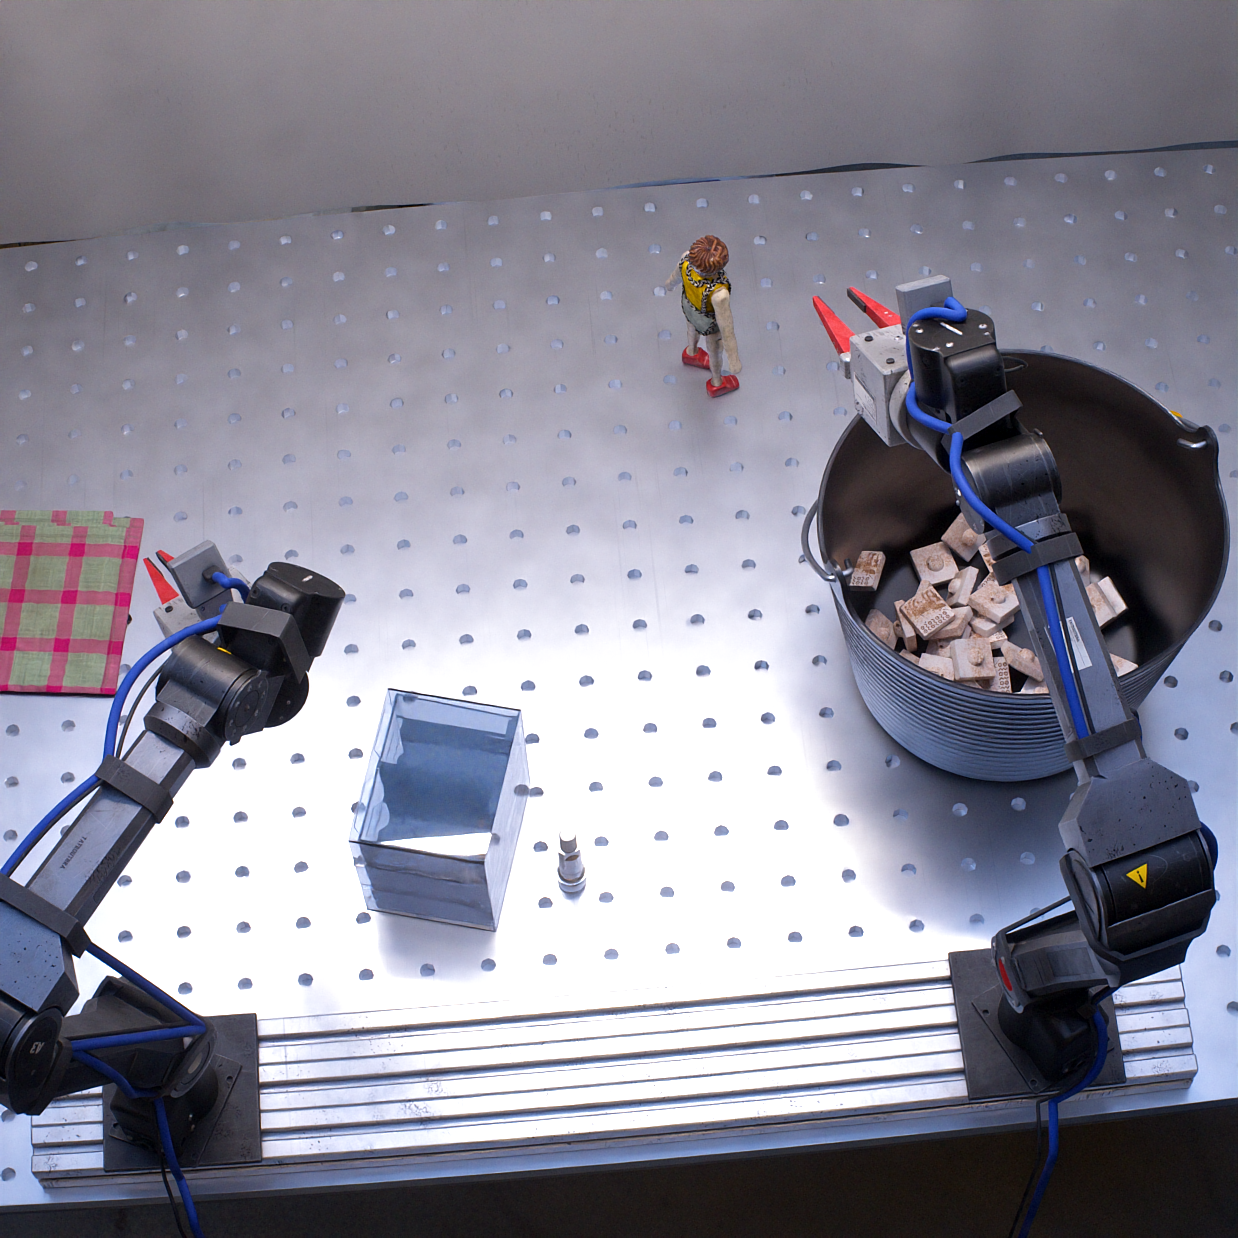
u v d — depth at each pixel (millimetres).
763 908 2235
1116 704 1736
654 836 2272
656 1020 2145
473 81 2455
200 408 2495
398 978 2210
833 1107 2104
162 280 2571
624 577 2394
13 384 2515
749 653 2354
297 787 2299
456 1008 2153
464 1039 2140
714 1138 2136
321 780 2302
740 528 2417
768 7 2406
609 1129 2100
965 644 2299
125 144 2496
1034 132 2598
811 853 2258
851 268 2558
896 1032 2142
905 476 2307
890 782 2289
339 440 2473
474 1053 2134
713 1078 2119
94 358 2527
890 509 2323
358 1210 2878
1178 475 2224
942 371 1775
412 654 2361
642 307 2540
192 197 2570
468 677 2348
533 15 2386
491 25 2390
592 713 2328
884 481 2289
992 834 2263
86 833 1759
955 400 1770
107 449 2475
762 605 2377
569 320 2534
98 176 2525
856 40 2462
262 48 2393
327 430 2479
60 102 2424
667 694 2336
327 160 2542
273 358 2521
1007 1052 2113
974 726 2152
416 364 2513
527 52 2428
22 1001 1705
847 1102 2106
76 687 2343
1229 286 2541
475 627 2373
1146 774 1729
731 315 2372
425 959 2218
